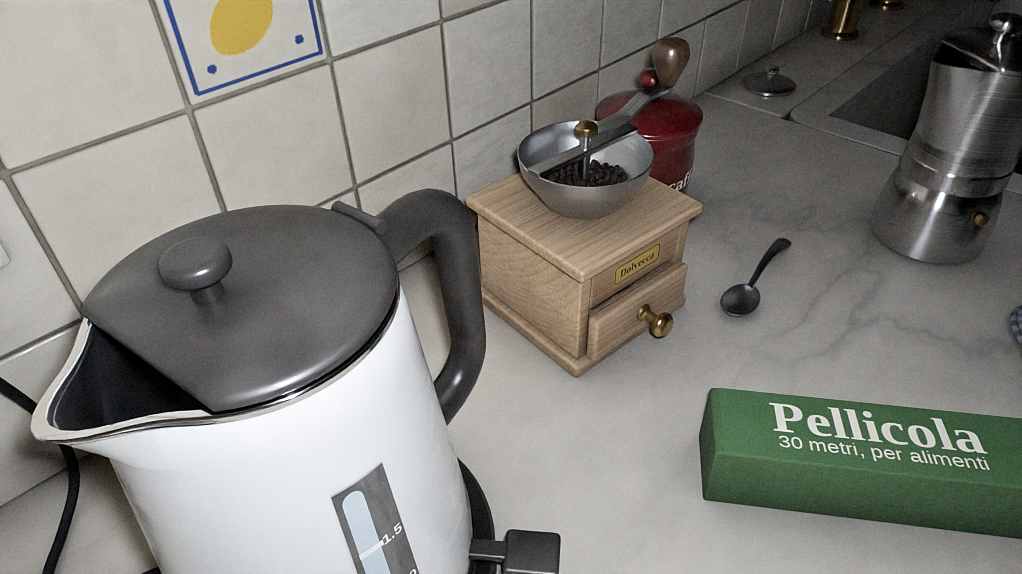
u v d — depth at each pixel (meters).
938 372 0.512
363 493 0.266
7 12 0.331
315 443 0.242
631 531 0.418
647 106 0.618
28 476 0.442
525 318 0.545
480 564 0.384
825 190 0.707
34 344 0.410
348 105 0.498
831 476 0.398
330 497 0.257
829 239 0.642
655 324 0.501
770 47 0.982
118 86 0.380
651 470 0.451
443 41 0.540
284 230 0.283
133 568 0.406
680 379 0.512
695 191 0.711
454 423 0.484
